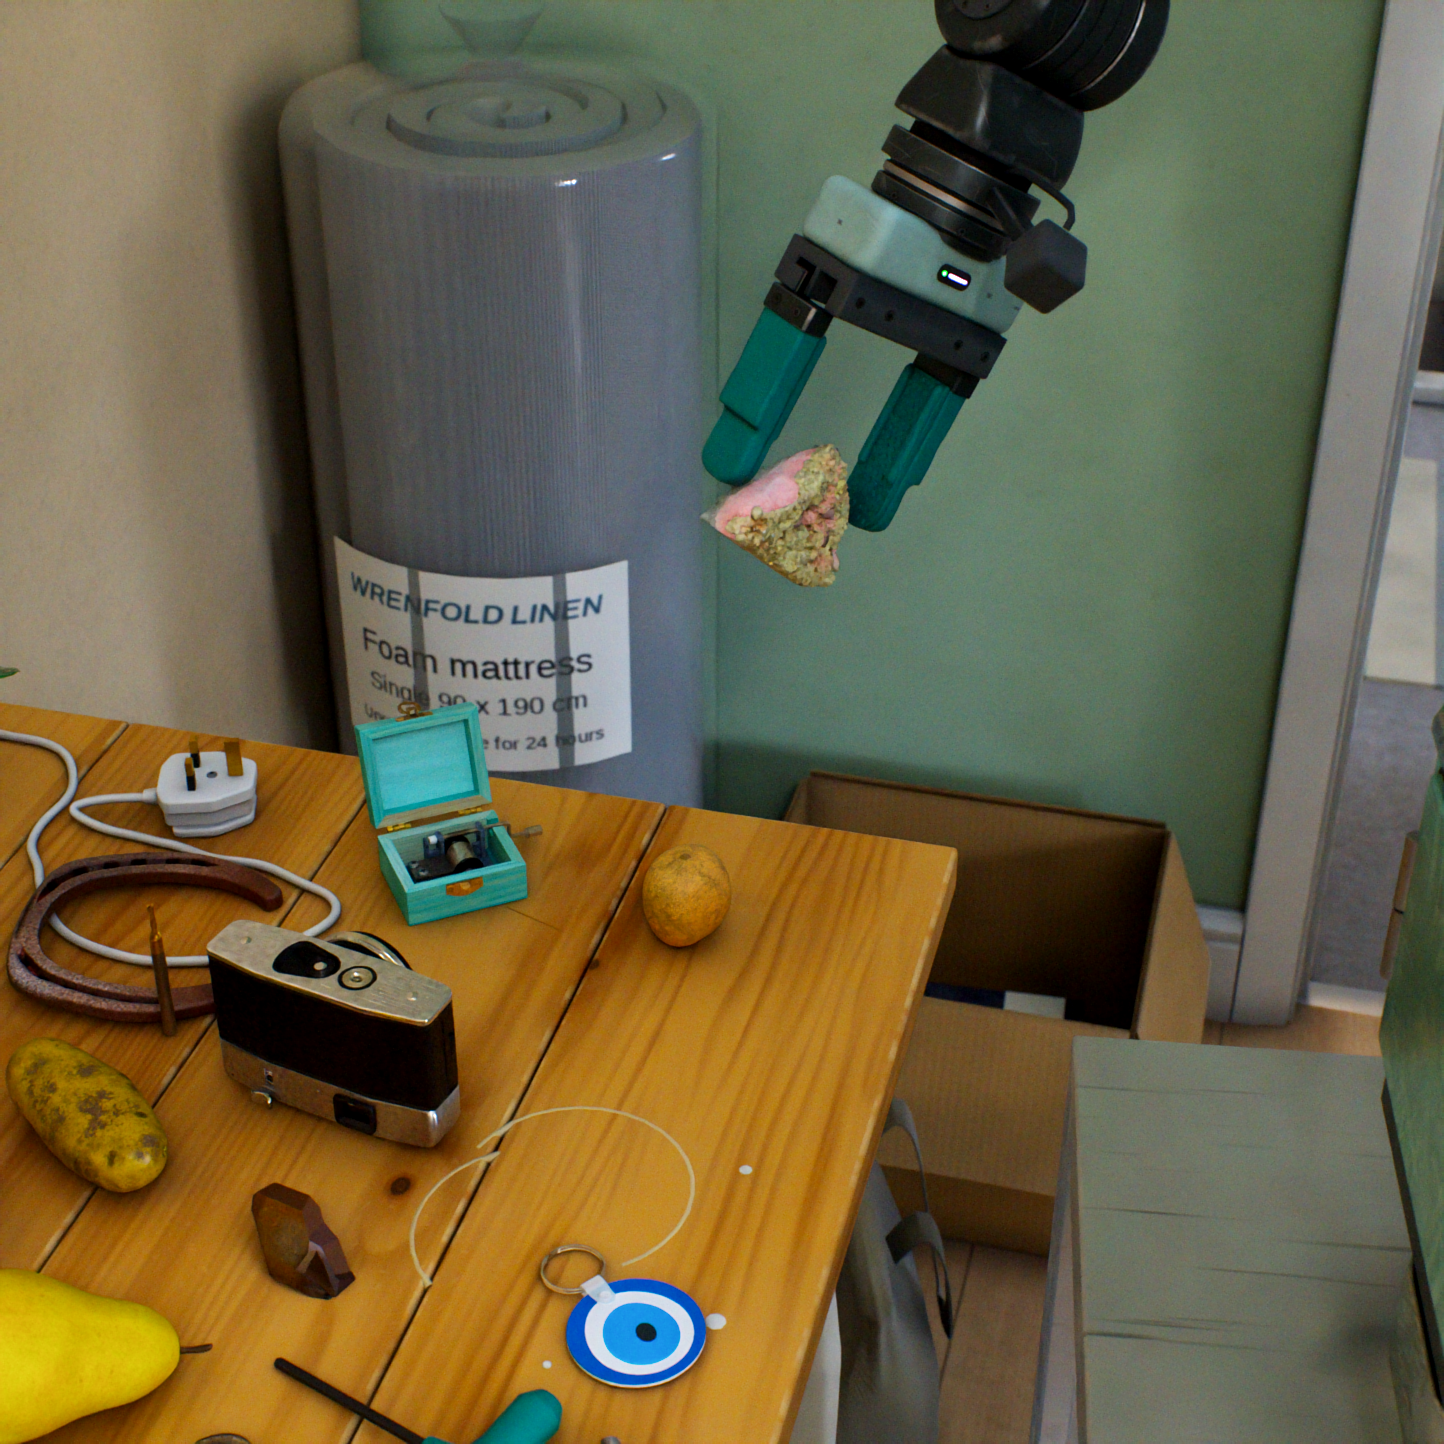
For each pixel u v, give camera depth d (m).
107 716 1.717
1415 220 1.833
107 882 1.197
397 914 1.191
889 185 0.956
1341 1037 2.260
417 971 1.152
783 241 1.991
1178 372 1.960
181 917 1.189
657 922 1.148
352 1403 0.912
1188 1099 1.018
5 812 1.269
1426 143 1.799
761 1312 0.961
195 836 1.247
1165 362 1.958
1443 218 1.874
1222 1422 0.867
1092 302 1.947
